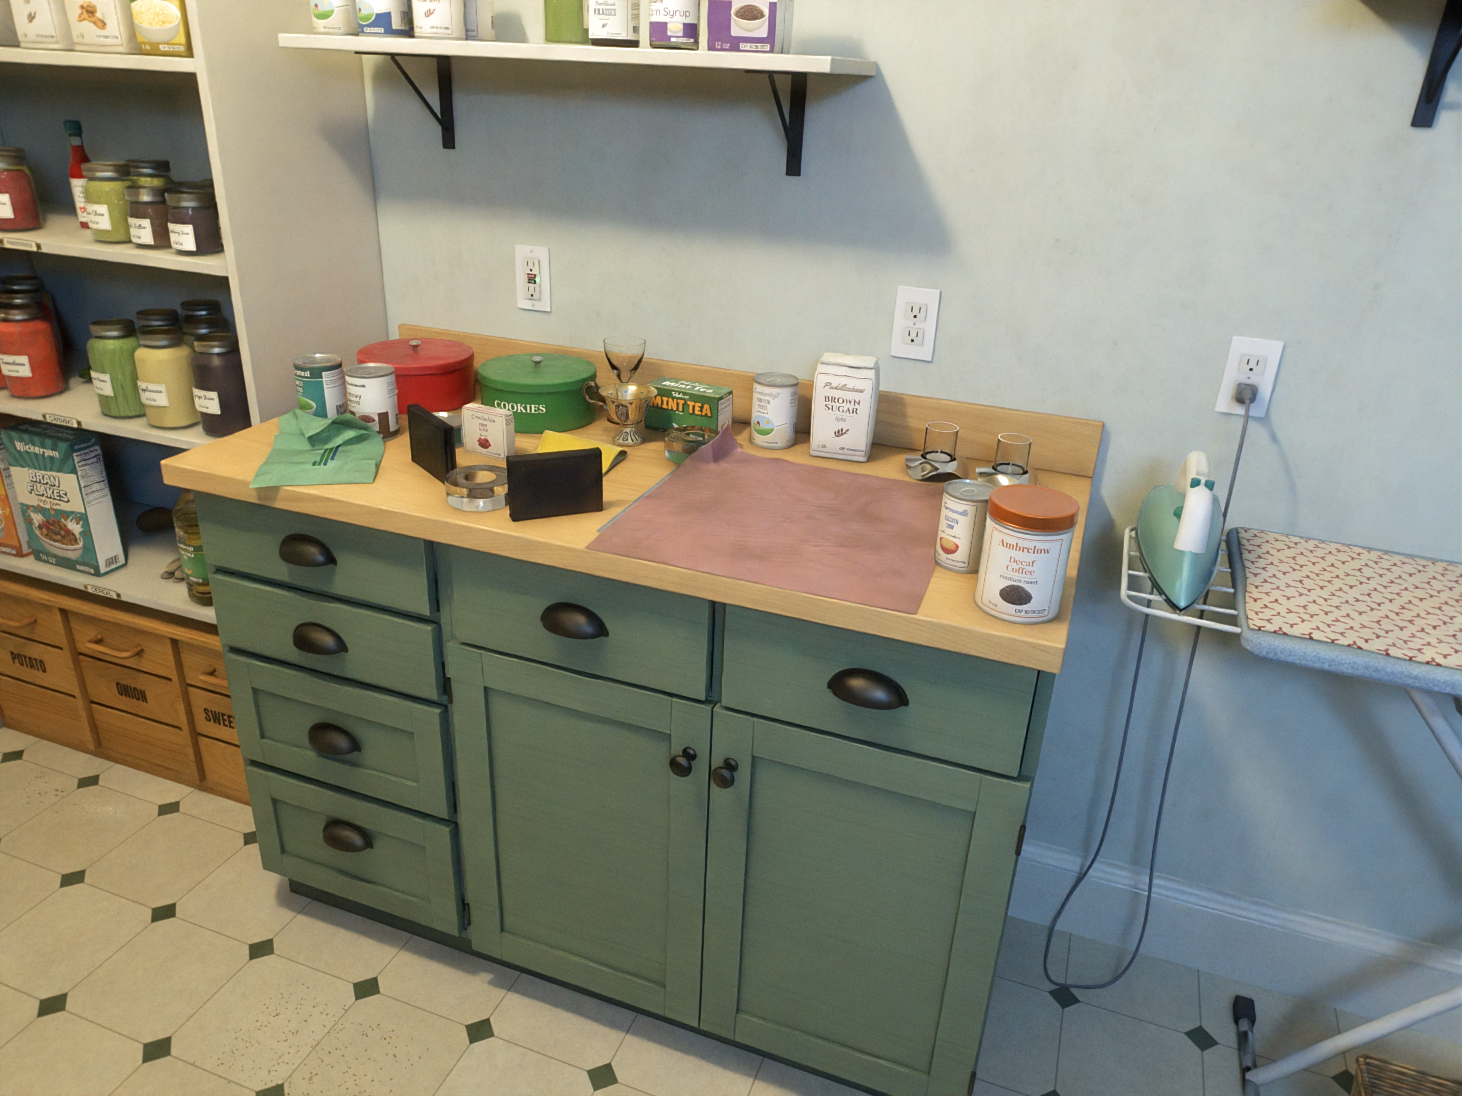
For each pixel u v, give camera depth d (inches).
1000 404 65.99
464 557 56.73
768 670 52.52
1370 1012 72.31
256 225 66.29
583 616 54.85
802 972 60.00
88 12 63.06
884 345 67.18
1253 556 56.18
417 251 76.79
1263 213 57.00
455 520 54.88
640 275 71.29
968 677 48.70
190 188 70.39
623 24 56.70
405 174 74.71
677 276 70.37
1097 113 57.97
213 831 84.68
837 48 61.42
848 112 62.56
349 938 75.08
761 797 56.16
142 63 62.14
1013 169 60.56
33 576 84.80
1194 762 70.57
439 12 59.81
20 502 83.67
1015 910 79.56
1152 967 75.82
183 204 66.22
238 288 65.95
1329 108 54.17
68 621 86.39
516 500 54.54
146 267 86.56
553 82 68.28
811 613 49.23
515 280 74.84
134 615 83.06
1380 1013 72.07
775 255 67.45
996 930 53.63
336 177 72.14
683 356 72.46
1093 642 69.85
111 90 80.98
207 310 80.95
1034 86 58.56
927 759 51.40
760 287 68.62
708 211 67.90
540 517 55.51
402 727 63.62
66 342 93.18
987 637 46.50
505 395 67.22
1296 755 67.89
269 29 64.44
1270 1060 68.96
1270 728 67.82
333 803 68.75
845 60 54.55
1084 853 76.21
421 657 60.77
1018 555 45.83
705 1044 68.22
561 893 64.66
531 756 61.07
